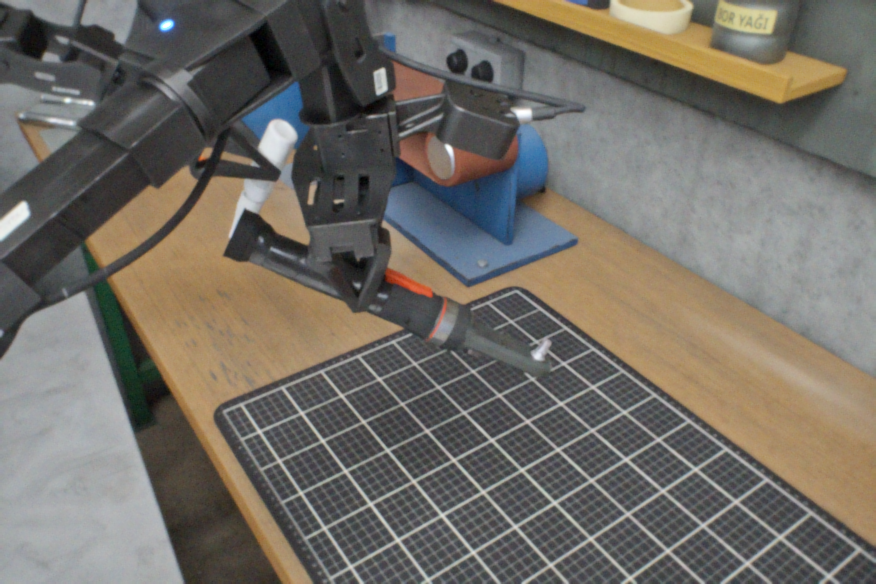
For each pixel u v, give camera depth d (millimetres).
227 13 377
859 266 874
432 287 1030
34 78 548
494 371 884
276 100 1340
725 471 764
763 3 744
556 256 1101
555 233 1128
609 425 814
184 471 1880
